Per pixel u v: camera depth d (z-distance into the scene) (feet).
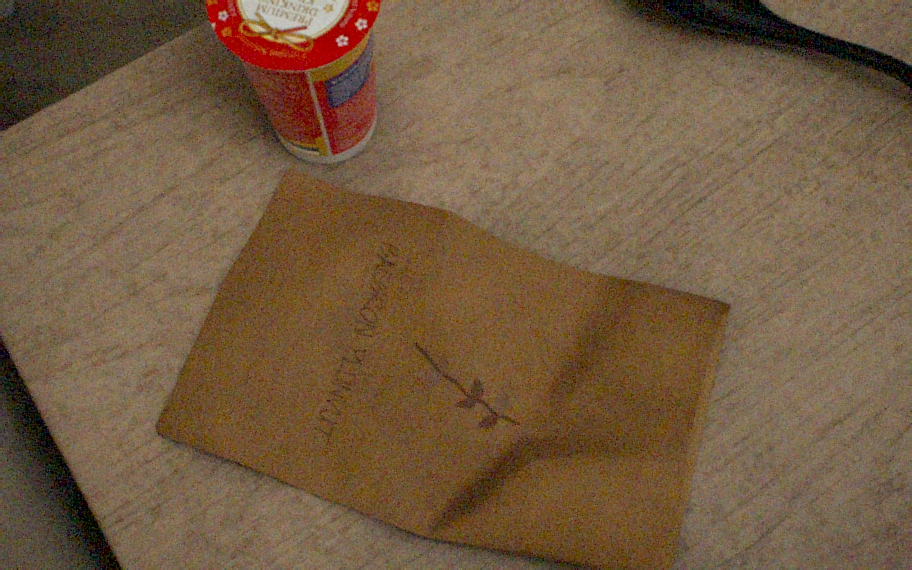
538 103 2.026
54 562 1.756
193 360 1.876
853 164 1.982
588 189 1.974
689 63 2.046
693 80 2.035
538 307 1.891
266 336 1.866
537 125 2.013
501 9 2.084
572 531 1.714
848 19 2.069
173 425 1.842
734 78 2.036
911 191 1.966
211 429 1.829
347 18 1.670
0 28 4.836
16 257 1.950
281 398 1.843
